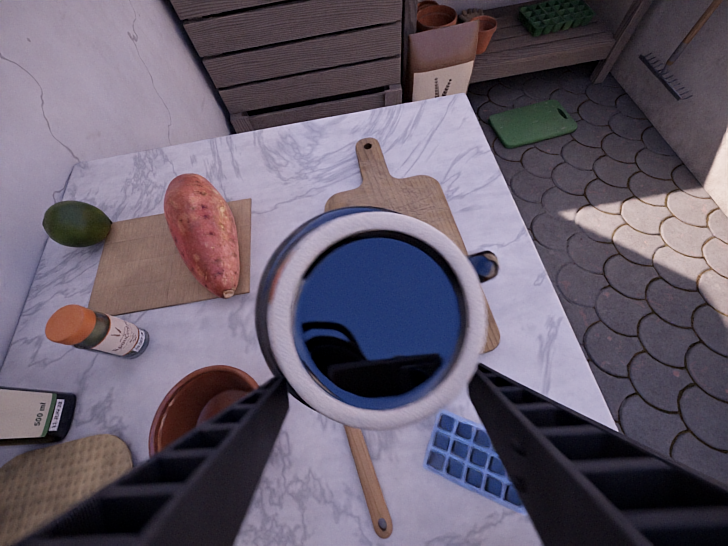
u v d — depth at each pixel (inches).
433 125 21.21
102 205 20.89
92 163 22.80
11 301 17.69
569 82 70.38
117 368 15.89
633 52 64.28
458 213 17.98
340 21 43.74
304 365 2.64
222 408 14.27
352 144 21.15
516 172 61.04
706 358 43.90
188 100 42.56
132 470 2.11
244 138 22.42
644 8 56.76
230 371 13.09
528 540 11.55
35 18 22.10
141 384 15.42
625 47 65.84
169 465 2.26
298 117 55.10
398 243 2.82
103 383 15.62
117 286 17.87
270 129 22.57
